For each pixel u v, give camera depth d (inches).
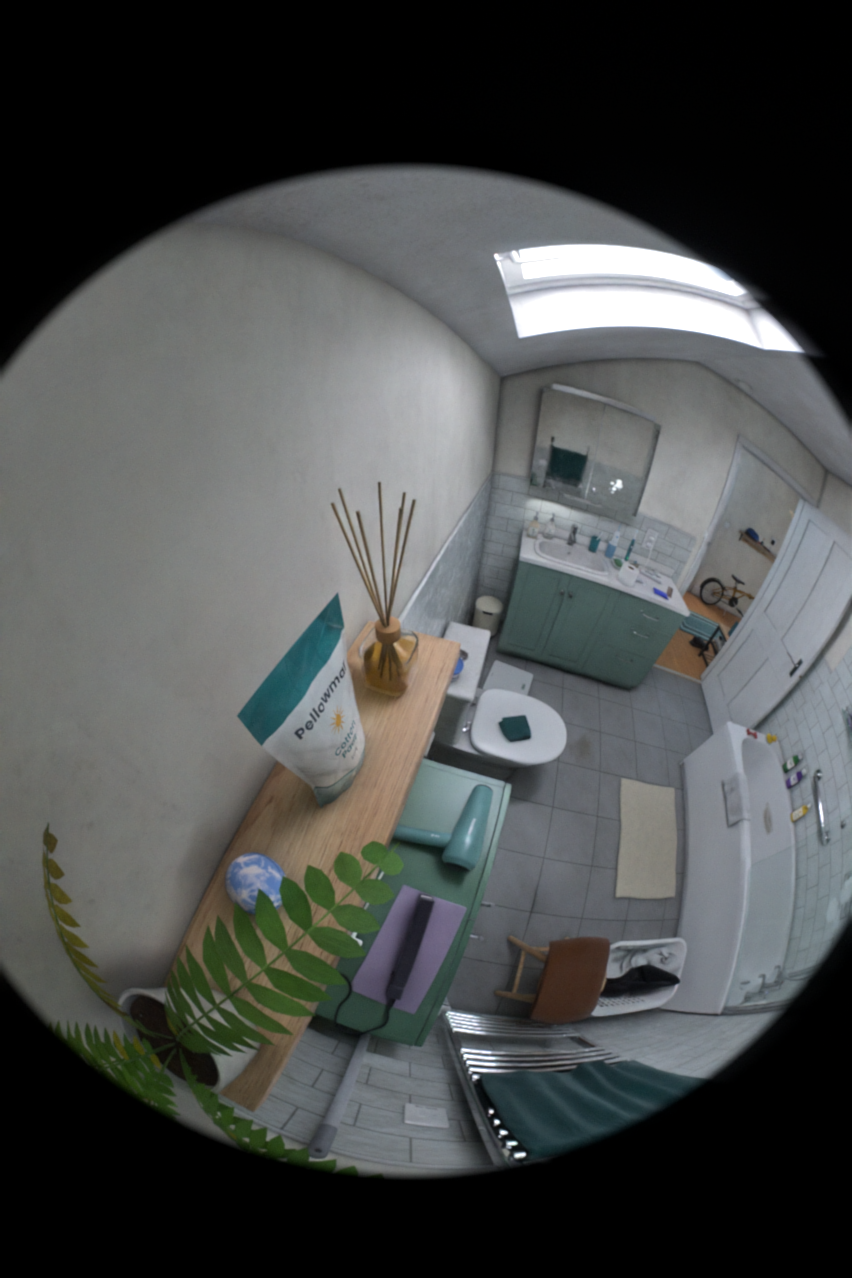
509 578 87.08
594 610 66.27
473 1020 22.92
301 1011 3.06
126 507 4.34
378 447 14.26
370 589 13.34
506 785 30.44
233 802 10.93
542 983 24.44
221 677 9.24
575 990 22.60
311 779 10.65
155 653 6.47
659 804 56.23
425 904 20.02
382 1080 9.54
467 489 41.57
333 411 9.74
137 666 5.96
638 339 17.26
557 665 85.47
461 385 23.96
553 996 22.64
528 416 52.36
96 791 4.82
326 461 10.84
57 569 3.17
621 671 74.72
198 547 6.90
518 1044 18.65
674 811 54.09
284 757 8.33
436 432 21.83
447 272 6.64
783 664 39.29
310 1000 3.21
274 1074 3.52
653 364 28.37
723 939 19.48
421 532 26.15
